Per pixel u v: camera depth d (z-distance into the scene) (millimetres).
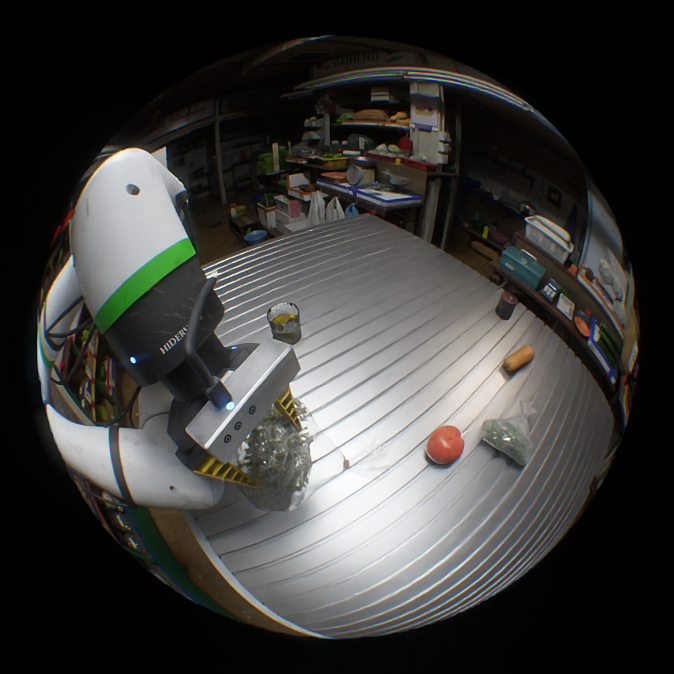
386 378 654
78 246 75
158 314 128
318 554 359
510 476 438
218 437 130
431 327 779
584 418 485
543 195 1898
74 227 64
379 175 1914
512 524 339
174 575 439
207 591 551
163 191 124
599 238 839
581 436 444
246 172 5868
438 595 240
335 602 265
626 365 485
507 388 614
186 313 143
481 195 2469
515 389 609
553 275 1017
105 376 1434
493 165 2327
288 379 178
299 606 242
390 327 790
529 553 218
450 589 242
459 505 415
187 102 2146
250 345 230
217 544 345
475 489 435
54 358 162
